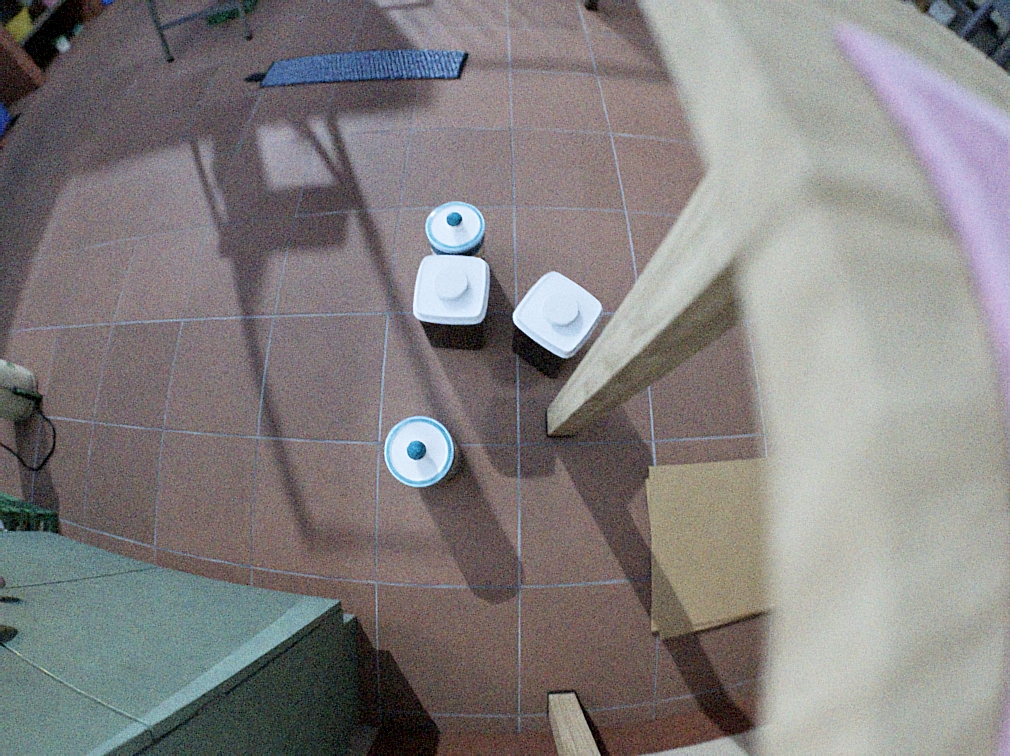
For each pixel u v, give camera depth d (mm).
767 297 71
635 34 1326
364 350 937
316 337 945
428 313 754
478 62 1239
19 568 399
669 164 1114
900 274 52
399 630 763
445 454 706
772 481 68
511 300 976
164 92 1262
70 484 812
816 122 61
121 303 972
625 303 355
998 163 62
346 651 688
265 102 1197
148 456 849
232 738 296
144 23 1516
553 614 778
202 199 1074
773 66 66
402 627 765
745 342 955
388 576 796
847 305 50
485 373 925
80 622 327
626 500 848
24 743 107
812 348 58
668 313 263
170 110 1219
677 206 1068
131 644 328
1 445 765
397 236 1025
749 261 76
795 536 59
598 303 764
